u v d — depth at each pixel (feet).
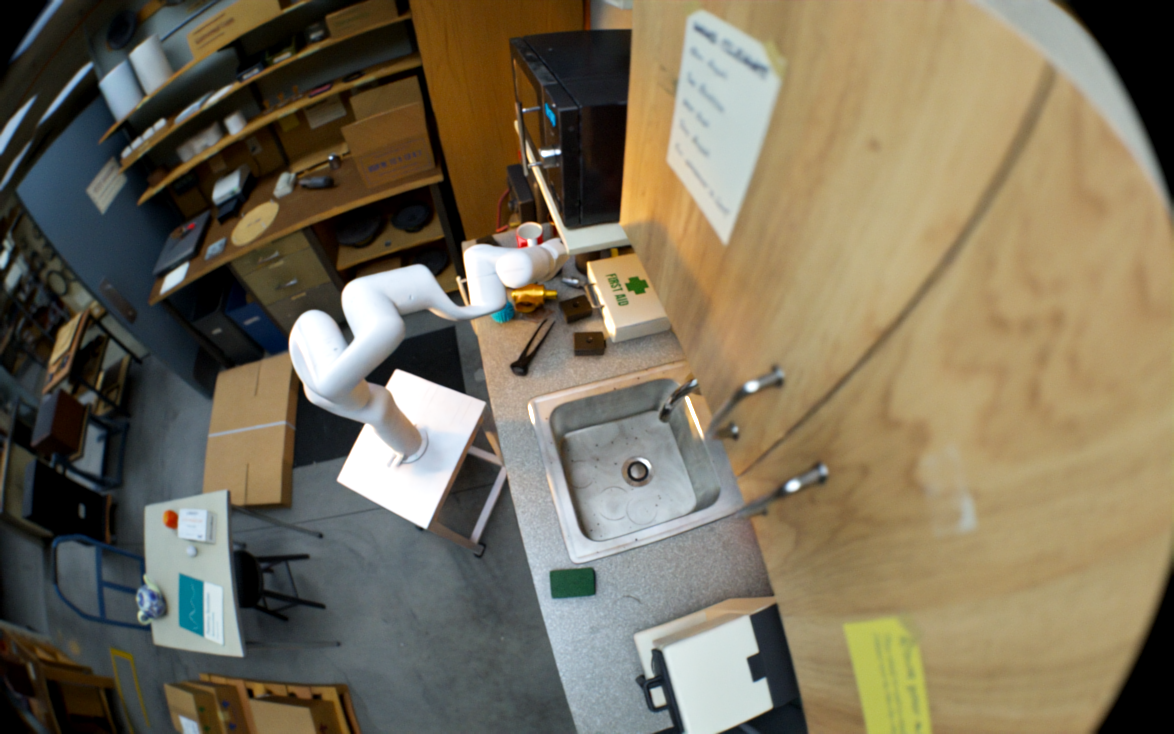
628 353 3.805
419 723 4.608
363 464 3.885
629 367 3.741
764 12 0.611
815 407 1.001
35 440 3.773
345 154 5.792
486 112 4.606
